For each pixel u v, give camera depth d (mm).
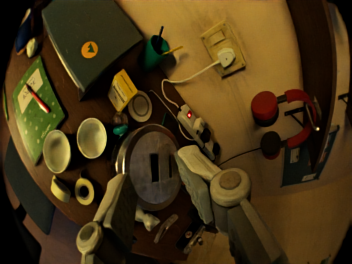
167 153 213
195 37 341
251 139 548
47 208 191
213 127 605
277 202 826
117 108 299
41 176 111
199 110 565
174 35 358
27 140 79
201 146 565
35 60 82
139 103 358
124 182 51
